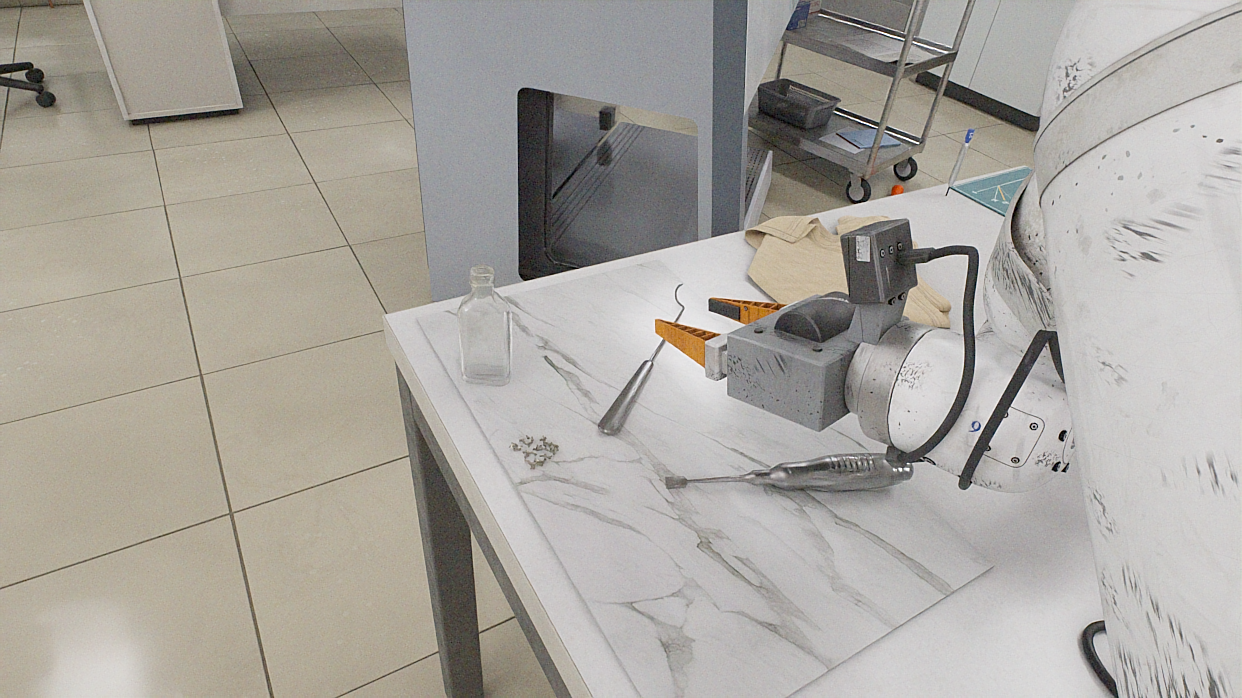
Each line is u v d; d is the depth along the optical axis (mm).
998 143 3410
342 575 1319
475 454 565
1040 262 314
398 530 1407
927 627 481
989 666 462
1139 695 158
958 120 3615
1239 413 135
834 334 459
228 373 1708
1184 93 146
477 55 1553
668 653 447
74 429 1529
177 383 1666
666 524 524
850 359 442
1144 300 152
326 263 2107
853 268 422
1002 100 3603
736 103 1462
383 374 1755
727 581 491
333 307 1945
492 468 555
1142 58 154
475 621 991
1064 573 526
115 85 2598
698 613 470
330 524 1403
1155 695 152
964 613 492
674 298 755
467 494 570
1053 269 185
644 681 431
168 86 2695
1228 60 140
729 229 1631
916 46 2704
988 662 464
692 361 675
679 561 500
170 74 2677
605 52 1474
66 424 1538
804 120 2865
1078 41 174
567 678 456
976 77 3688
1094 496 171
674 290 767
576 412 608
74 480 1427
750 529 528
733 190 1573
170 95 2715
